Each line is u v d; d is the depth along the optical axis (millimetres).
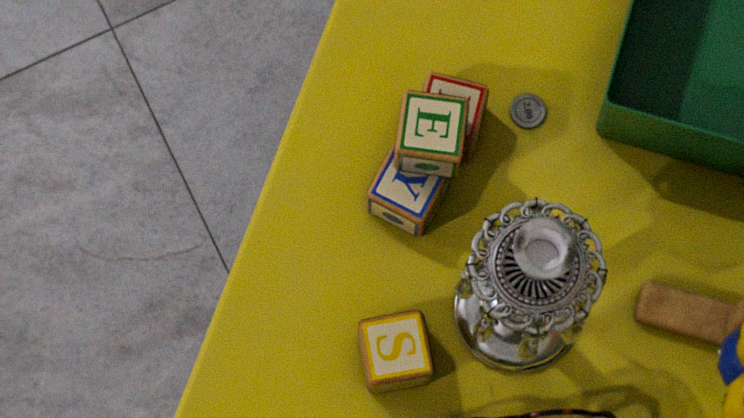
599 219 1193
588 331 1173
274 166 1203
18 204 1711
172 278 1693
